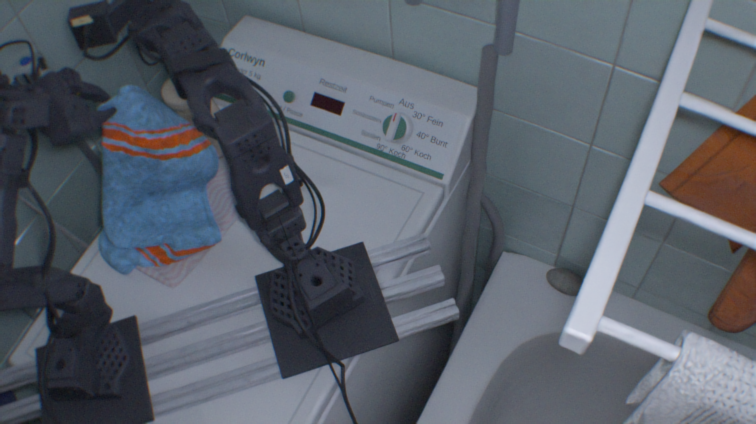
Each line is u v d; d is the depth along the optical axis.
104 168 0.717
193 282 0.806
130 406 0.702
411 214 0.851
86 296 0.657
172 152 0.736
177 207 0.829
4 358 1.058
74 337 0.673
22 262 1.024
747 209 0.632
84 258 0.822
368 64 0.899
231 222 0.835
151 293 0.798
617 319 1.141
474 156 0.908
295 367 0.726
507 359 1.119
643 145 0.404
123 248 0.786
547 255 1.169
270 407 0.732
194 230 0.798
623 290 1.151
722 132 0.571
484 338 1.125
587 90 0.809
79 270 0.814
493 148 0.989
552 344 1.163
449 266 1.089
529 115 0.895
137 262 0.788
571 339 0.351
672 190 0.657
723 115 0.421
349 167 0.887
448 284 1.141
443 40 0.846
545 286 1.171
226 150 0.564
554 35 0.759
